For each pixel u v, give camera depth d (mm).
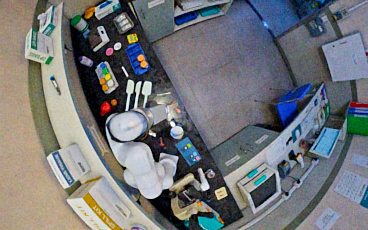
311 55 1120
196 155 831
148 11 915
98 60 752
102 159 372
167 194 833
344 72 521
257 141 1196
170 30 1445
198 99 1688
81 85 687
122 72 773
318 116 1055
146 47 779
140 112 316
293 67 1642
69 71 580
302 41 1157
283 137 1015
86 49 736
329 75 907
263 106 1775
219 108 1716
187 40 1642
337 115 911
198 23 1642
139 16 922
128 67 775
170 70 1643
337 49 503
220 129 1730
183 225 860
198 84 1680
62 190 240
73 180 248
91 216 215
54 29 304
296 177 897
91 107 699
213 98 1703
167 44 1623
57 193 208
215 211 875
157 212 746
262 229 627
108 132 274
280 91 1797
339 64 561
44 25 247
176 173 830
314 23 705
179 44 1636
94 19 723
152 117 363
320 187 516
